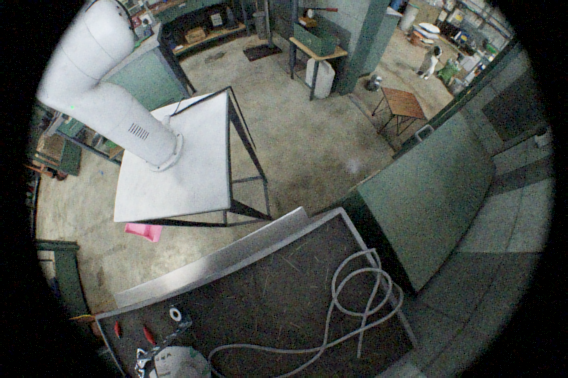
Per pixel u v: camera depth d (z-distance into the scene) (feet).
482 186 1.099
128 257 3.157
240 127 1.758
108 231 3.349
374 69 5.453
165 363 0.339
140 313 0.512
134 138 0.687
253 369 0.462
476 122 1.772
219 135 1.112
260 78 5.487
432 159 1.188
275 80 5.442
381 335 0.525
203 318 0.554
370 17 2.538
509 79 0.920
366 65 5.023
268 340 0.532
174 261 3.273
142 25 2.324
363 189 1.084
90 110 0.392
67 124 1.851
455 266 0.820
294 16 3.789
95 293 2.490
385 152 4.449
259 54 5.910
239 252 0.775
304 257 0.681
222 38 6.940
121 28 0.297
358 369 0.453
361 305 0.594
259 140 4.502
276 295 0.617
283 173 4.162
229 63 5.918
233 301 0.598
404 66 6.362
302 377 0.448
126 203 0.908
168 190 0.958
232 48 6.426
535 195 0.475
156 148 0.864
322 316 0.580
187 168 1.018
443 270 0.891
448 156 1.208
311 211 3.830
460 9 6.000
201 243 3.486
